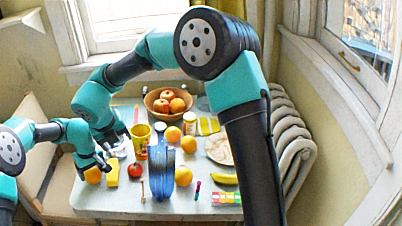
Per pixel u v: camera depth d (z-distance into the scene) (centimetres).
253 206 28.1
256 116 27.7
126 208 84.9
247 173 28.7
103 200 89.7
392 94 20.8
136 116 119.0
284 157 68.6
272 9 75.5
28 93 126.1
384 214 23.7
